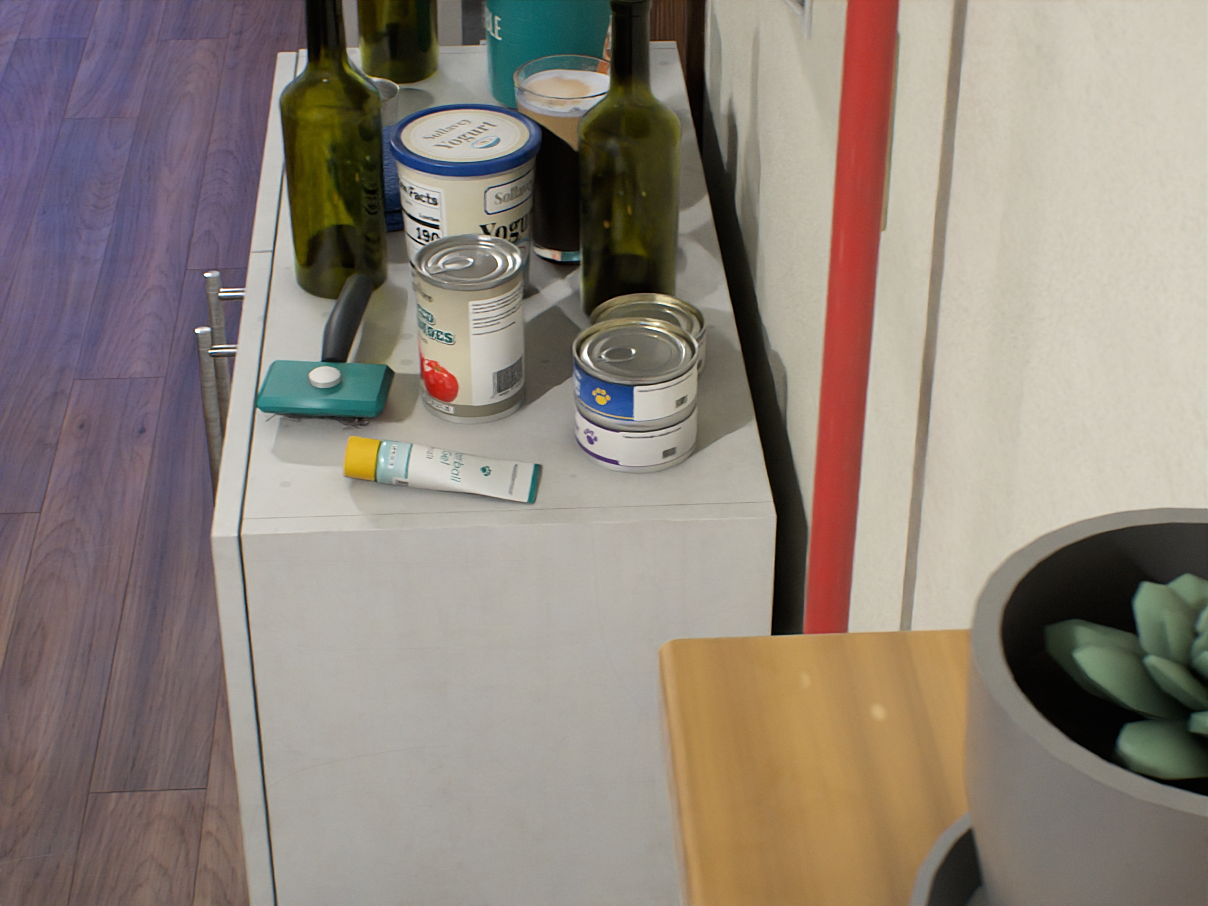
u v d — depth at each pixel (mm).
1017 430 981
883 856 494
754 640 556
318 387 1679
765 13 1778
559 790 1709
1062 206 894
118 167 3976
